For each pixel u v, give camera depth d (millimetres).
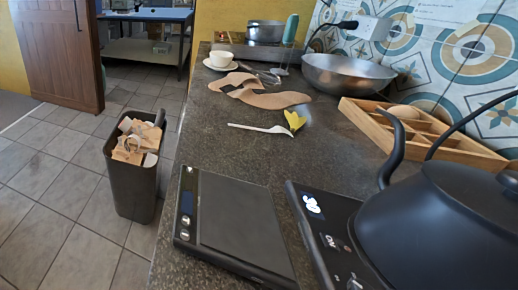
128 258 916
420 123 447
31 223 1066
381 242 211
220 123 504
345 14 807
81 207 1137
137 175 869
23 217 1096
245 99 596
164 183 1263
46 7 1730
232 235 257
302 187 310
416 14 531
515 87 351
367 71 626
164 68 3085
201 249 247
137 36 5245
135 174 871
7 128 1819
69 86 1975
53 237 1002
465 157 352
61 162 1442
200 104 589
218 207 290
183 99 2212
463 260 165
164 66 3164
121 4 2641
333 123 492
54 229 1036
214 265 247
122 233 1009
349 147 419
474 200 168
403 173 358
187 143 443
